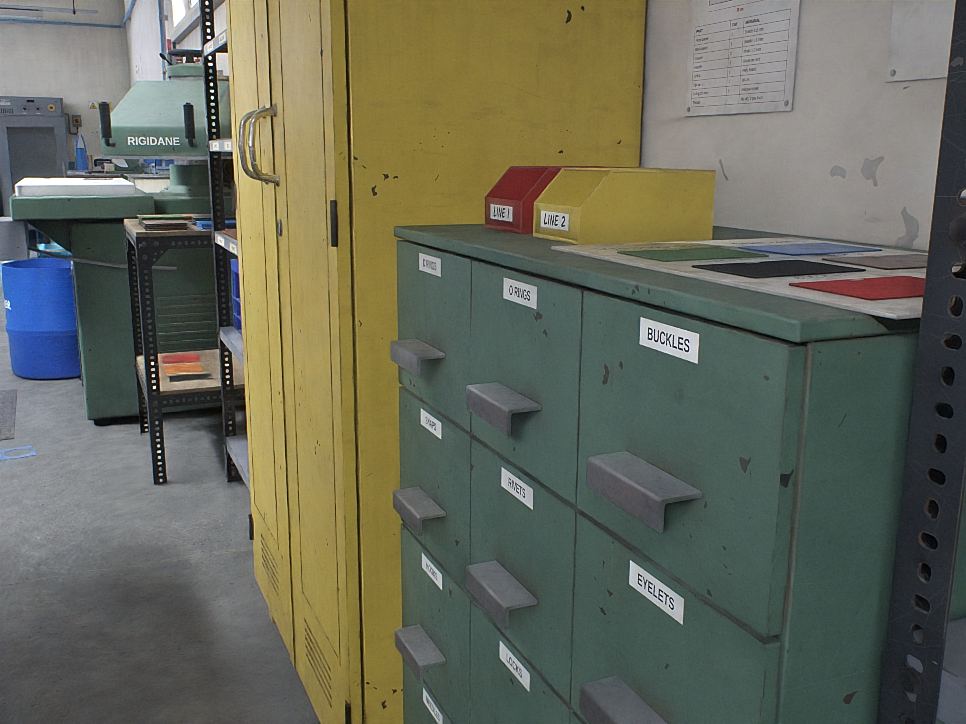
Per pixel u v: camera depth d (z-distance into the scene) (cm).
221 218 285.1
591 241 95.0
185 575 232.6
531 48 126.1
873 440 57.5
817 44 104.4
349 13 115.4
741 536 59.1
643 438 68.6
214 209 283.7
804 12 105.8
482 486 97.9
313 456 143.8
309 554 152.6
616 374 71.4
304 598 158.8
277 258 155.6
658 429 66.7
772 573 56.7
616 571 73.8
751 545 58.3
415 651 114.7
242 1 166.4
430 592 116.3
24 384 420.2
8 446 332.4
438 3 119.7
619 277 70.0
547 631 86.3
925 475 51.7
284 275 152.5
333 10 114.7
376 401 127.2
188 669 190.5
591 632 78.5
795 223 109.9
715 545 61.7
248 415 198.7
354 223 121.0
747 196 117.3
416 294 111.9
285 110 141.8
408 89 120.3
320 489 141.2
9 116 1006.4
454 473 105.1
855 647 60.7
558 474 81.6
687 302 62.0
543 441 83.8
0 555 243.2
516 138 127.9
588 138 132.4
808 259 80.3
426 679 120.6
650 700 70.7
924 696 53.1
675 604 66.5
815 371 54.4
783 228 111.8
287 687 184.3
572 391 78.0
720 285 66.1
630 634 72.6
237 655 195.9
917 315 53.4
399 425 122.3
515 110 127.0
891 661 55.1
